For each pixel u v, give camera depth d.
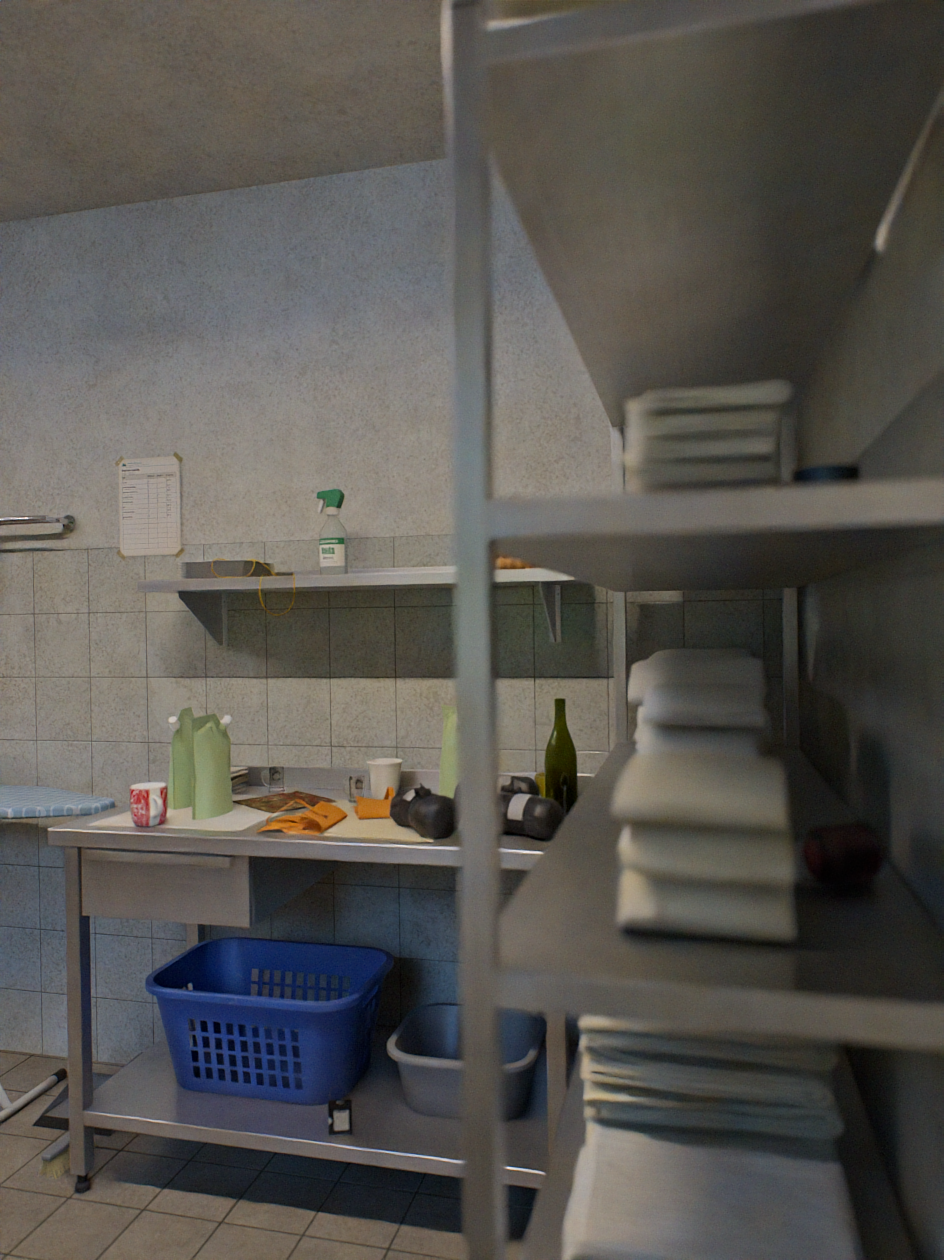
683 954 0.850
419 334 2.581
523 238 2.505
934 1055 0.991
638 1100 1.247
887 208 1.107
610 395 2.005
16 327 2.905
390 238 2.598
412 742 2.592
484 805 0.814
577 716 2.477
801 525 0.749
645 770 0.926
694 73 0.827
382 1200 2.145
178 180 2.659
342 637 2.640
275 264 2.685
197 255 2.747
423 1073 2.121
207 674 2.747
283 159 2.548
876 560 1.198
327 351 2.649
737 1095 1.214
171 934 2.787
